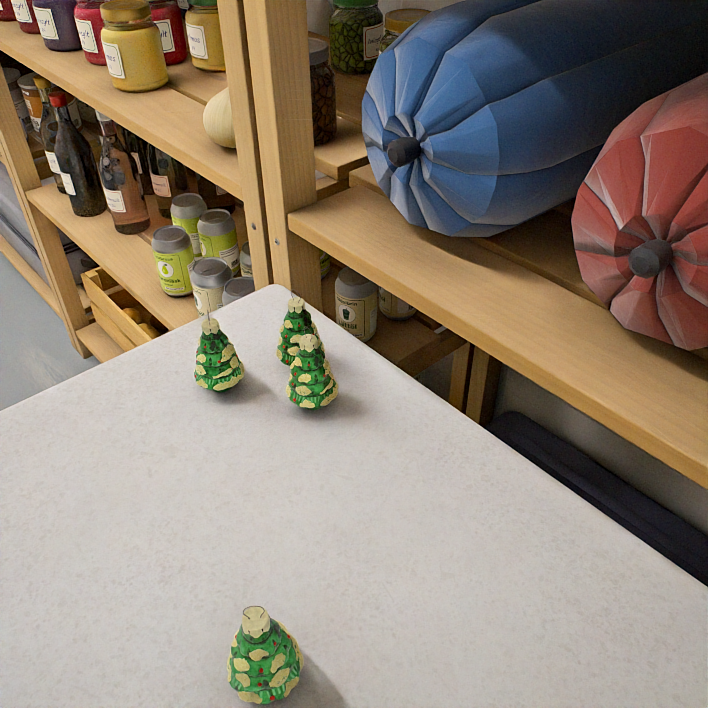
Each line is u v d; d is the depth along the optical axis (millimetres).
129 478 439
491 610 366
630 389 483
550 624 360
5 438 467
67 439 466
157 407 488
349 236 649
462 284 585
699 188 407
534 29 515
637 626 358
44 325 1957
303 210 689
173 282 1164
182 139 831
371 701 331
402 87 540
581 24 541
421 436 464
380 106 569
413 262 613
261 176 698
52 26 1079
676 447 441
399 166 553
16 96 1580
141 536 405
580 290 582
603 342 523
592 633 356
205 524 411
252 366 521
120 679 340
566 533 403
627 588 375
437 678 339
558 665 343
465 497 424
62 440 465
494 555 392
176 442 462
